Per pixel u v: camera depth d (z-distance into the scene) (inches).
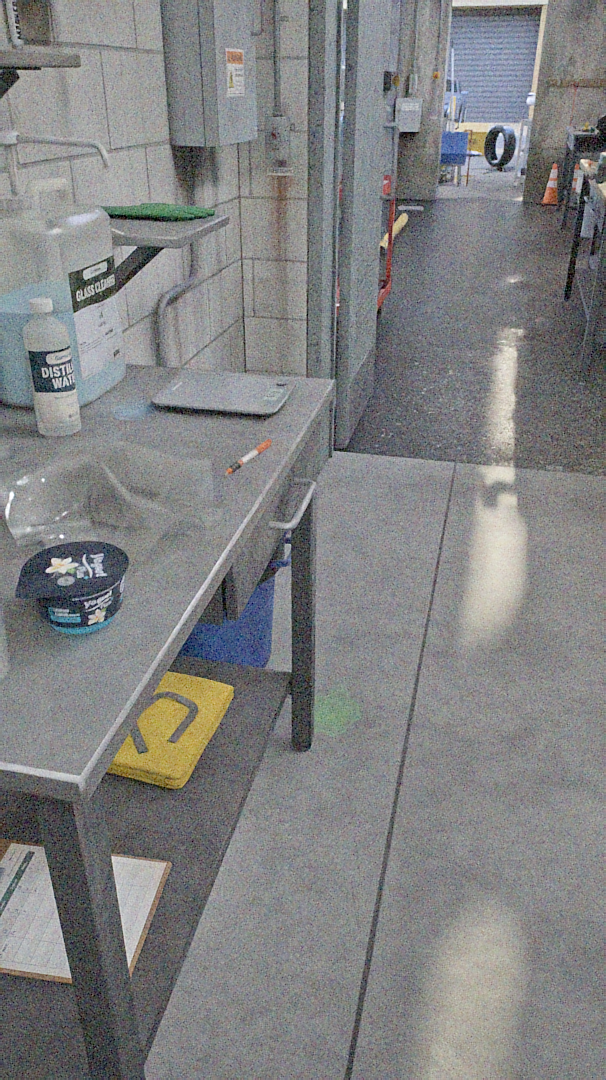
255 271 115.67
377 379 169.93
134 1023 36.52
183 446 49.31
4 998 47.25
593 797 70.76
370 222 134.77
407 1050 52.41
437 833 67.29
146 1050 45.23
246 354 121.86
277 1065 51.61
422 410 153.92
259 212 111.73
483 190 460.70
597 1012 54.61
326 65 102.10
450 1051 52.38
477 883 63.16
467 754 75.17
